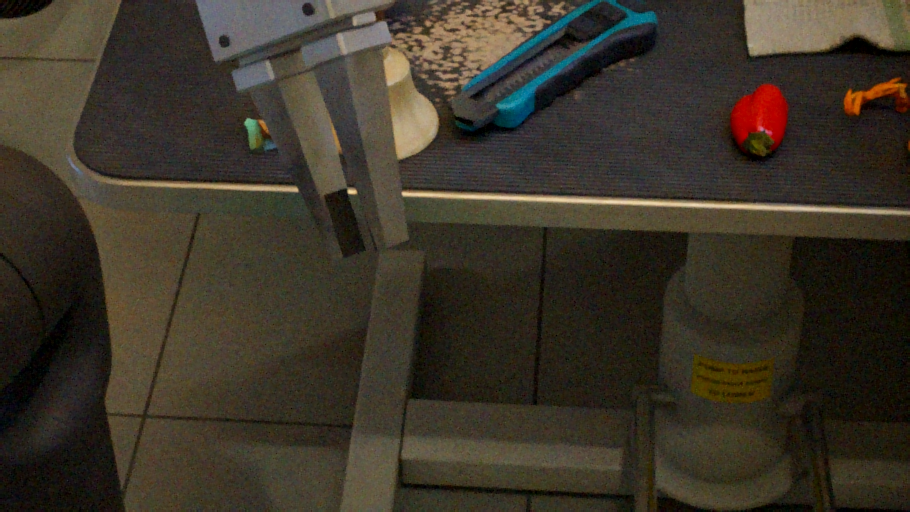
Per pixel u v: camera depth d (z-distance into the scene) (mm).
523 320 2086
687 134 1332
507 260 2159
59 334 952
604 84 1379
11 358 874
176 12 1467
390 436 1889
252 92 940
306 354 2060
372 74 905
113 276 2165
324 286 2139
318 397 2012
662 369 1784
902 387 1989
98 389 961
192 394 2023
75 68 2144
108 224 2232
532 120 1351
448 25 1440
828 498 1641
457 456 1866
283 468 1941
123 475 1943
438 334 2075
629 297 2106
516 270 2146
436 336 2073
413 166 1319
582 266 2146
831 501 1640
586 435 1880
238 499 1913
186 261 2179
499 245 2178
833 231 1283
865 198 1275
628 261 2149
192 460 1954
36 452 941
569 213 1296
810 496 1843
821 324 2063
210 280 2154
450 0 1464
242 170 1323
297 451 1957
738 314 1690
